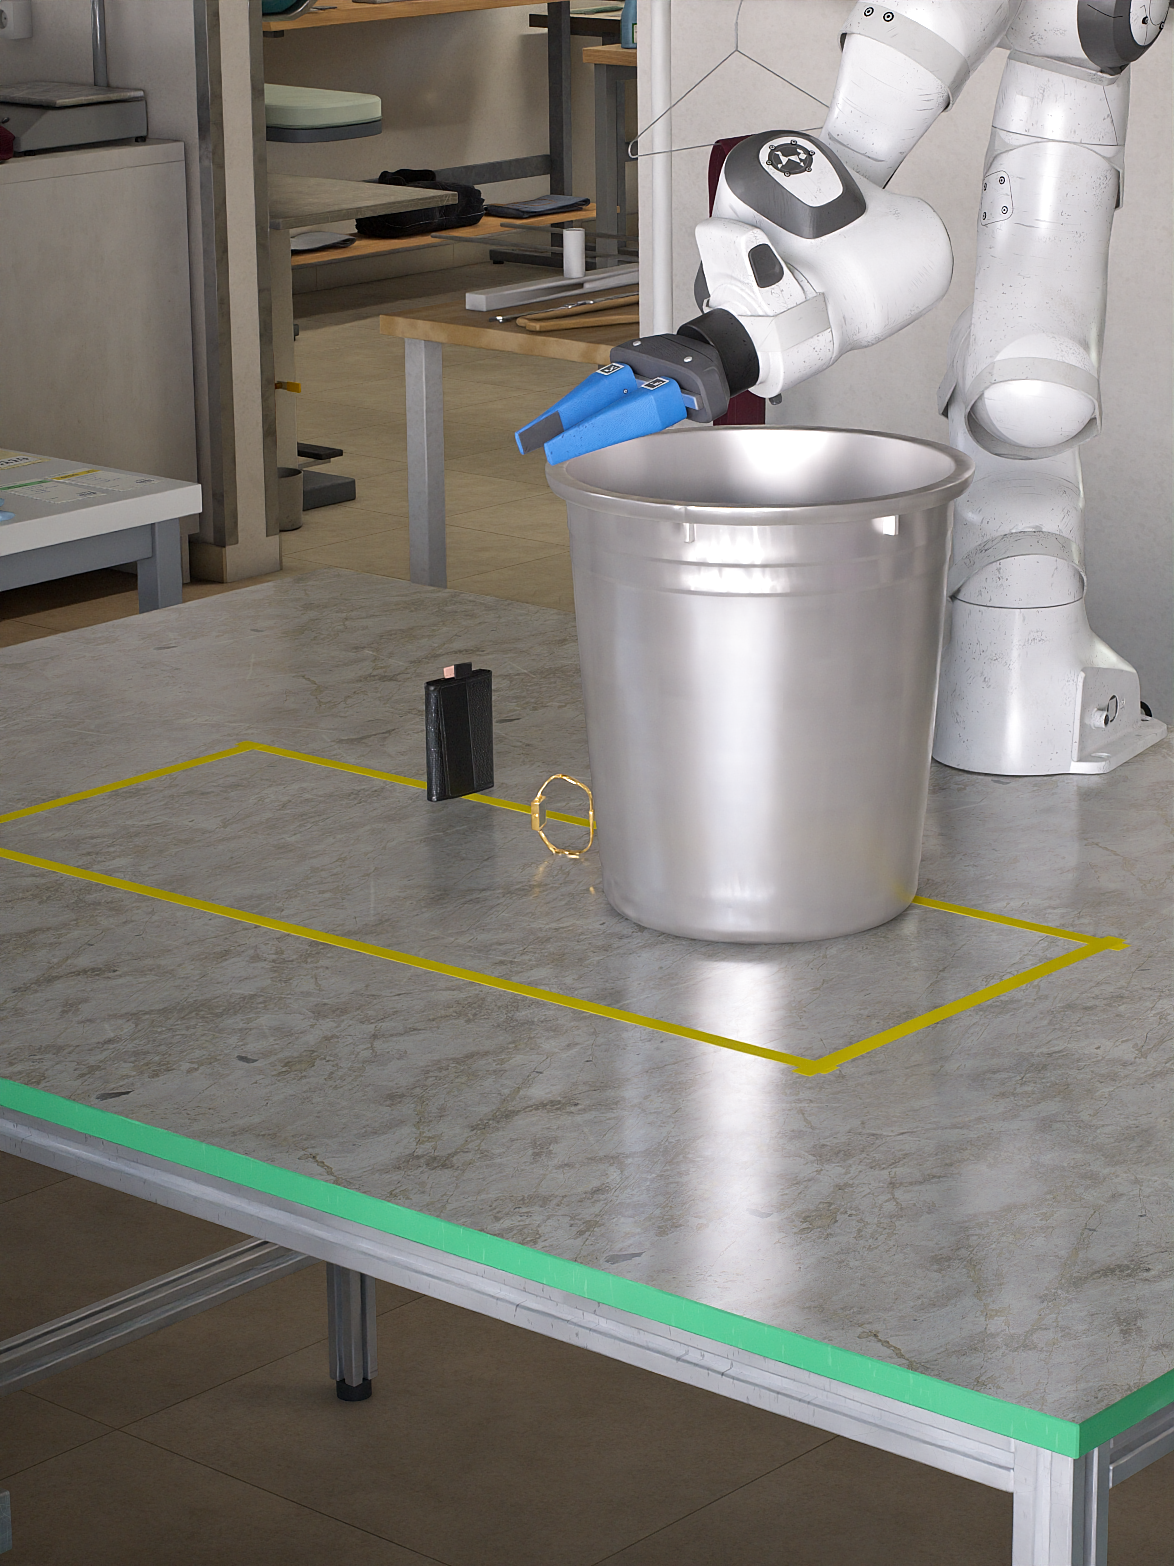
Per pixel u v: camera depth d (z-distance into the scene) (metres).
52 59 8.237
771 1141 2.528
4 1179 4.989
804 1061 2.670
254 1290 4.639
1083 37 3.111
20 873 3.108
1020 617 3.323
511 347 5.688
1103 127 3.223
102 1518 4.073
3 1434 4.269
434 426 5.880
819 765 2.860
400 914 2.995
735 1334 2.268
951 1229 2.383
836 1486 4.124
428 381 5.854
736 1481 4.138
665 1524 4.045
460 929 2.958
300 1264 4.227
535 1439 4.242
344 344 11.080
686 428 3.065
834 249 2.850
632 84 12.958
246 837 3.197
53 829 3.225
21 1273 4.696
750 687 2.834
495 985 2.831
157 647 3.819
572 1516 4.065
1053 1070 2.648
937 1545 3.993
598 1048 2.701
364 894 3.045
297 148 11.884
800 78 5.177
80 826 3.232
